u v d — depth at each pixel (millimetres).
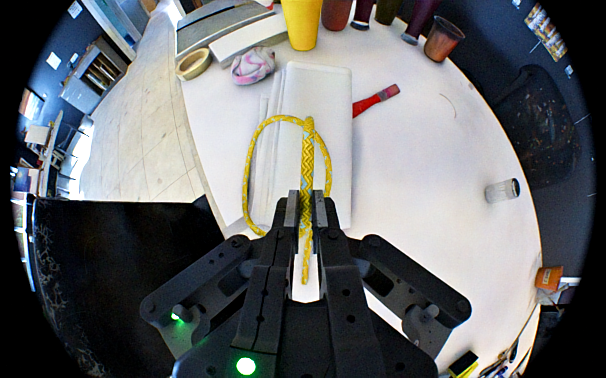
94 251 144
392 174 252
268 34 310
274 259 63
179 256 357
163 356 141
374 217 238
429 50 302
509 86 657
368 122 275
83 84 905
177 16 1919
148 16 2247
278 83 241
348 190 214
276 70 310
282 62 316
